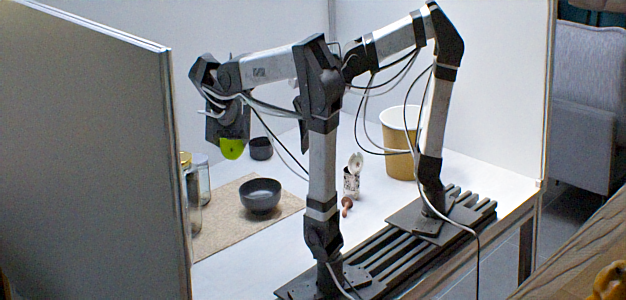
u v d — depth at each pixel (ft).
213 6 7.868
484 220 6.768
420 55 8.315
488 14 7.560
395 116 7.989
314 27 9.015
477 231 6.699
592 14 17.651
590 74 11.622
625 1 14.970
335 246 5.698
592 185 11.874
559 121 12.051
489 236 6.860
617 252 1.758
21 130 5.546
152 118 4.089
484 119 7.863
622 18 17.162
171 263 4.274
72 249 5.304
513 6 7.332
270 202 7.024
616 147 12.019
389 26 6.168
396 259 6.249
